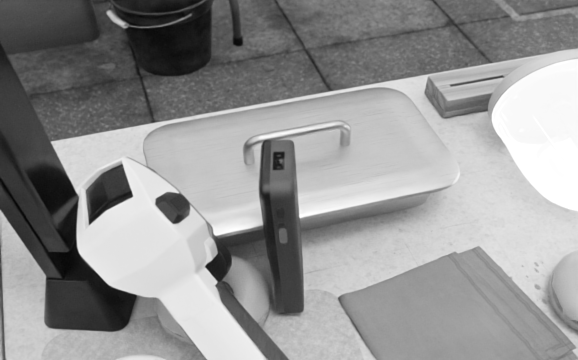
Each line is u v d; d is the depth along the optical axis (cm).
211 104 185.2
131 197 46.3
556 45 203.8
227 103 185.4
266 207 44.1
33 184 41.9
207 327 45.6
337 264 59.8
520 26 211.3
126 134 72.3
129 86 191.2
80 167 68.8
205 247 48.4
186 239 44.6
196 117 74.1
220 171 58.9
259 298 53.2
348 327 54.9
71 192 47.7
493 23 212.6
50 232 45.8
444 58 199.3
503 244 61.2
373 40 206.2
